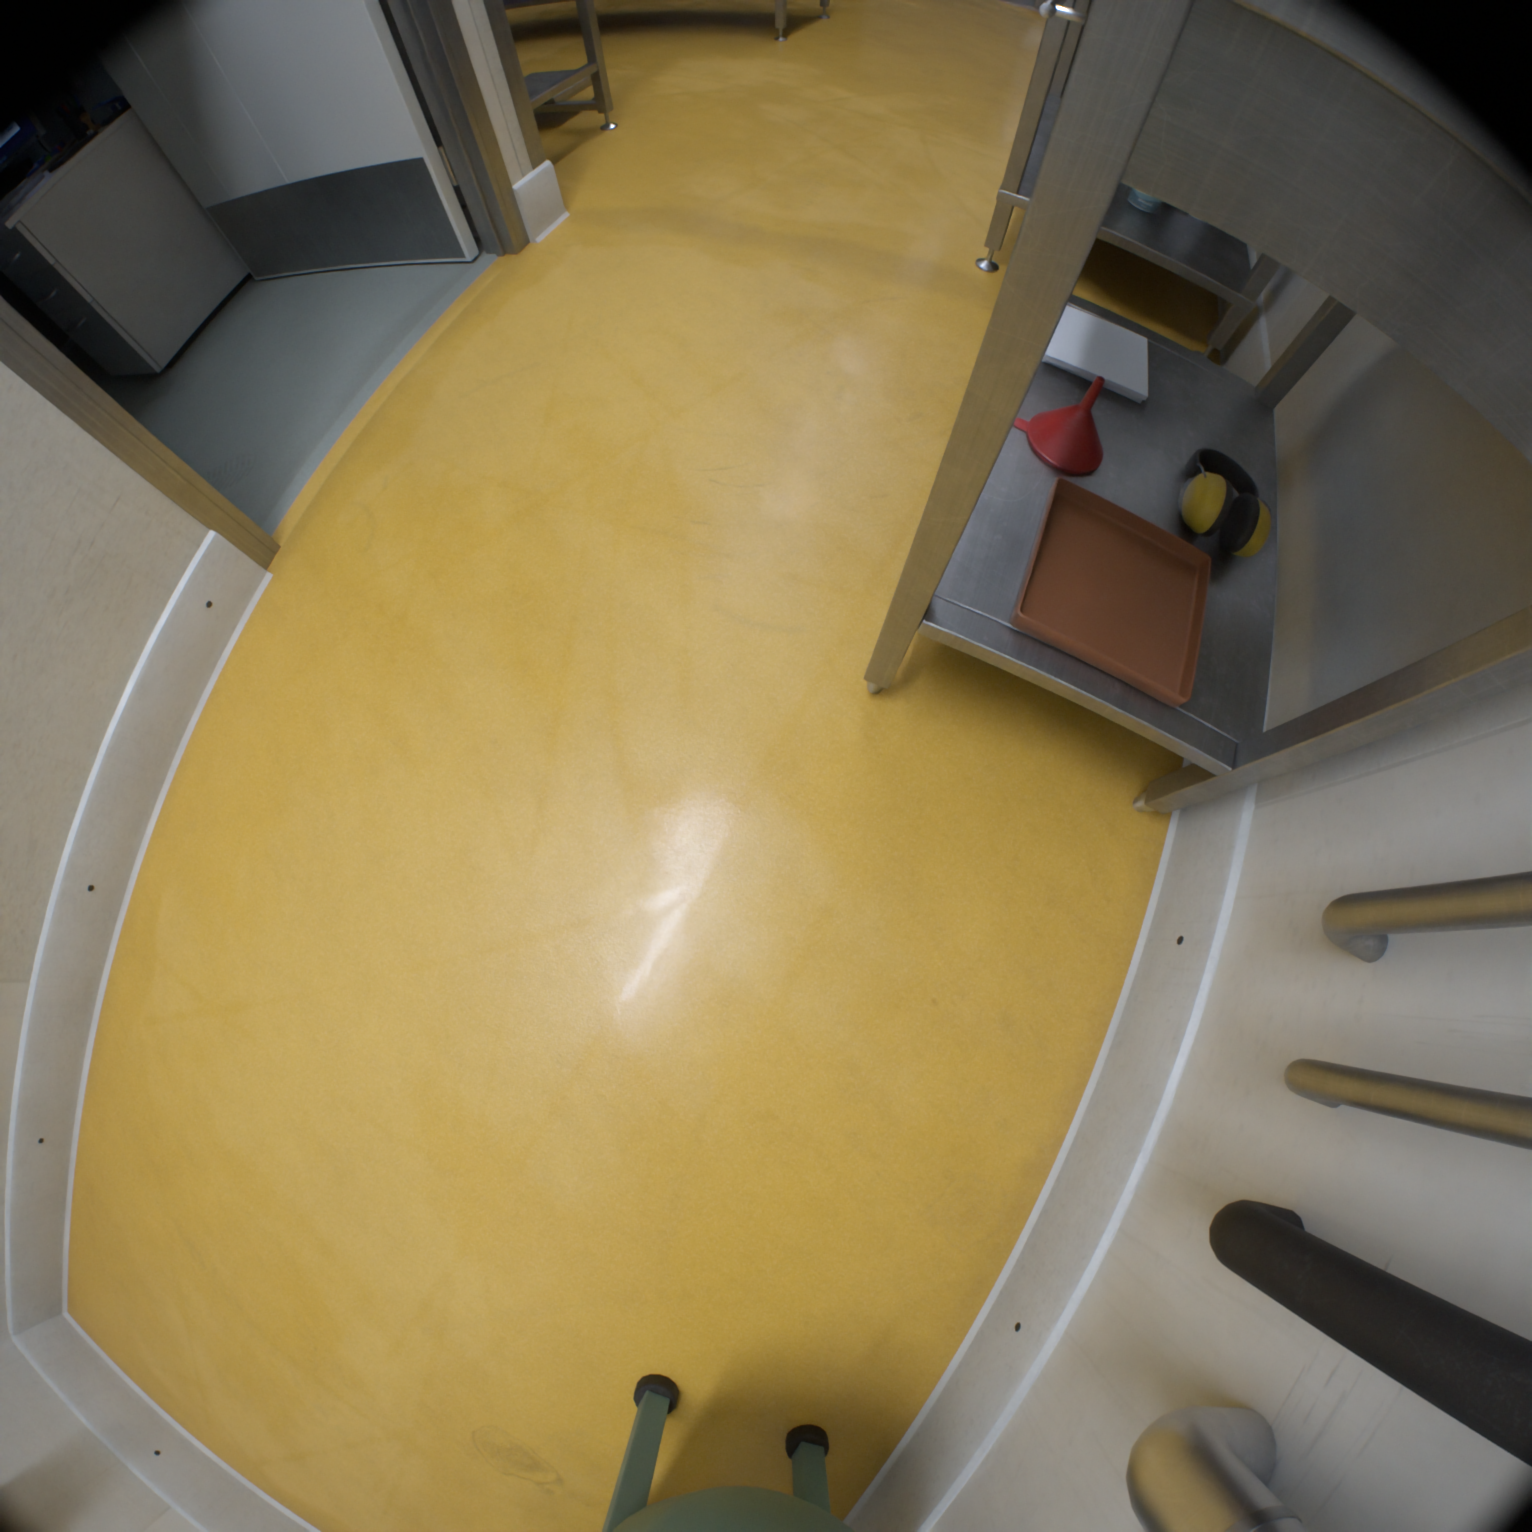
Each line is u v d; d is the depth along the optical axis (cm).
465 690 94.2
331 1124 83.7
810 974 86.1
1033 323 28.0
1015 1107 82.2
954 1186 80.6
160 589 78.9
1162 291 109.1
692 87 132.3
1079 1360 55.3
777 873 88.4
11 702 58.0
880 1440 73.5
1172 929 78.8
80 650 67.7
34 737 63.9
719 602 95.2
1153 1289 51.7
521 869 89.4
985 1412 62.3
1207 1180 53.1
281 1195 81.7
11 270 61.5
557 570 97.1
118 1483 49.7
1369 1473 18.2
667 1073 84.4
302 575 99.7
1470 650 30.0
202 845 91.7
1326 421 65.9
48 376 42.1
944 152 120.5
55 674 64.5
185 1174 82.0
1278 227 17.3
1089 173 17.9
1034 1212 79.1
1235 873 69.9
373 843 90.7
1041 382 72.3
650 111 128.7
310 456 105.0
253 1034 86.2
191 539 80.7
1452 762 38.5
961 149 121.1
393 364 108.6
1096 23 10.7
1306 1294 27.0
